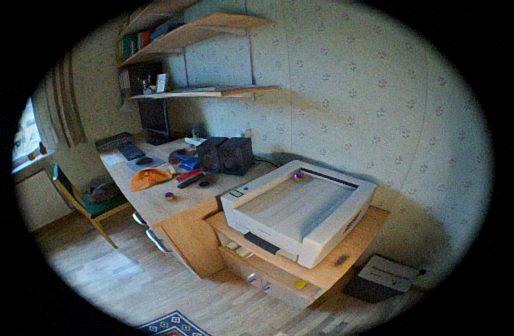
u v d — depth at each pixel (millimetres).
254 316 811
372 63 524
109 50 1238
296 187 759
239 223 692
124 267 1120
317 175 798
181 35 729
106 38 1119
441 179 544
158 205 797
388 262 751
